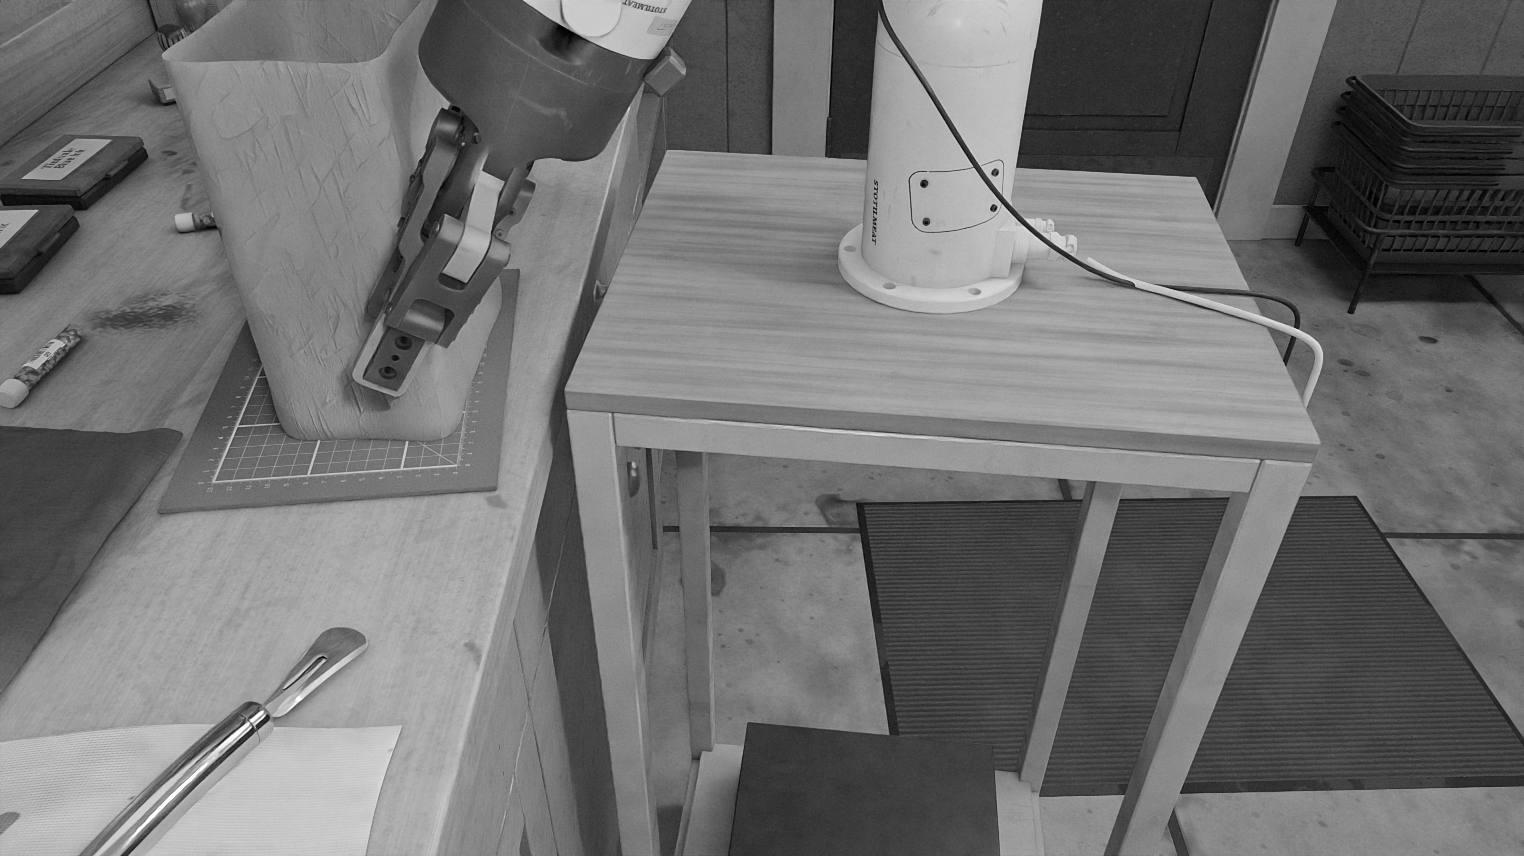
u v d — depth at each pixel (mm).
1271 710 1597
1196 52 2491
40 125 994
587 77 375
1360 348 2364
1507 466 2052
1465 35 2456
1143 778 812
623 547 718
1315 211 2640
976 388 647
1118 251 780
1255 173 2637
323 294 576
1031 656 1673
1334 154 2628
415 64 565
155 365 696
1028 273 754
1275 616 1742
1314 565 1833
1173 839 1441
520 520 587
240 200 540
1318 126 2586
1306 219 2679
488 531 578
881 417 631
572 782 885
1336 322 2446
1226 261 770
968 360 670
